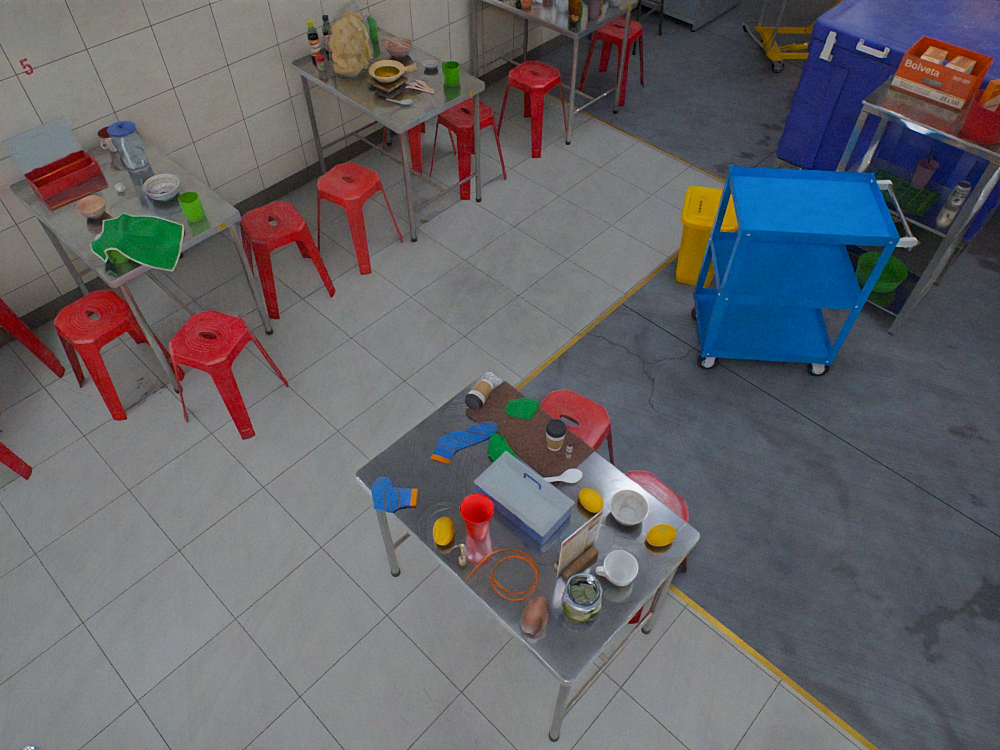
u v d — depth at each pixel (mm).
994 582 2847
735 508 3049
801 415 3361
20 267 3461
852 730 2500
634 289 3889
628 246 4114
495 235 4168
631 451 3228
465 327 3705
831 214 2966
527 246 4108
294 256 4042
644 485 2603
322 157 4383
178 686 2580
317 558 2895
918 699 2567
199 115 3717
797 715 2531
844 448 3245
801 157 4034
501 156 4388
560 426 2264
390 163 4612
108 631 2703
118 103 3388
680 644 2686
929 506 3060
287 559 2891
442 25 4600
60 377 3470
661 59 5489
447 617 2745
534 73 4520
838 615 2759
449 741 2471
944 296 3870
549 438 2274
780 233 2832
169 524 2986
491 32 4959
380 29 4178
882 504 3065
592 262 4026
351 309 3782
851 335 3685
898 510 3047
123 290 2908
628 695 2570
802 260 3310
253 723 2504
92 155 3365
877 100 3129
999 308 3815
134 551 2908
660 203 4367
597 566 2085
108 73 3286
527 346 3624
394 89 3756
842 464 3191
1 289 3450
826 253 3342
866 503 3068
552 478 2234
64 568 2861
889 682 2603
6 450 3023
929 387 3471
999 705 2556
